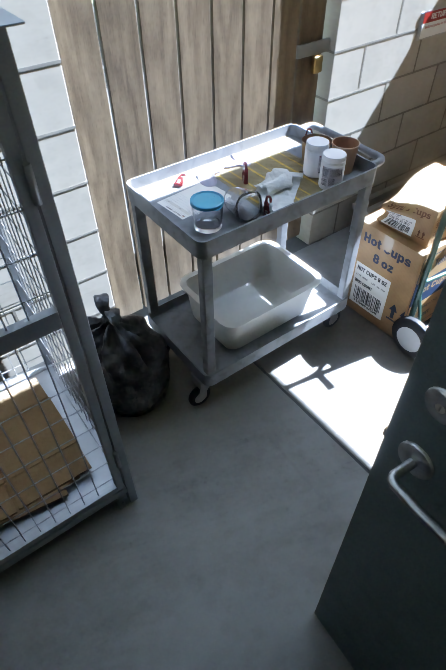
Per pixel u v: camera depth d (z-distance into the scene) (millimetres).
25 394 1952
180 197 1719
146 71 1749
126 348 1786
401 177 3042
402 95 2594
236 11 1822
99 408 1385
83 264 1999
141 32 1662
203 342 1782
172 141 1977
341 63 2210
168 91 1843
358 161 1835
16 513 1624
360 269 2311
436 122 2926
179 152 2027
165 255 2317
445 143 3121
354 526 1063
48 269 1028
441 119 2940
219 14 1790
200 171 1847
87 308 2143
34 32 1431
